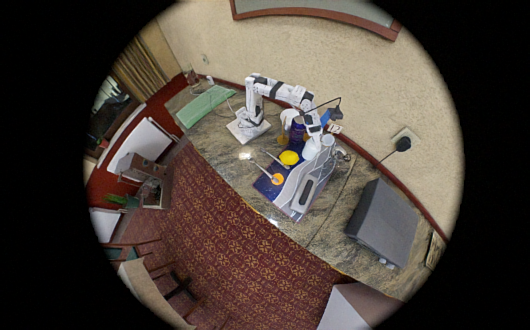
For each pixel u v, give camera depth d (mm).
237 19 235
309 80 361
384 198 282
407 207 257
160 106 1049
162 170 1143
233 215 1155
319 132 304
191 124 528
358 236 246
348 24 130
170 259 876
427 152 192
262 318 633
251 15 207
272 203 374
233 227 1102
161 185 1093
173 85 1029
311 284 819
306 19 172
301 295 766
